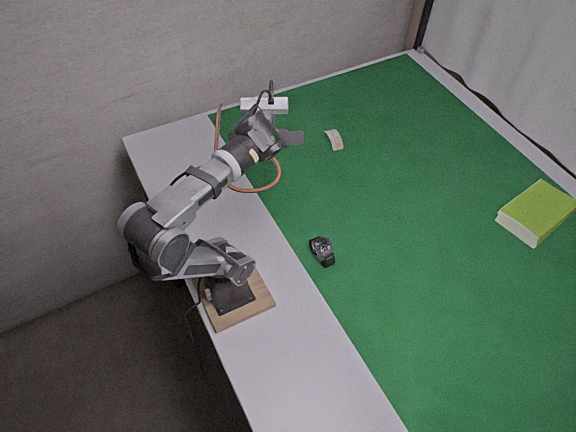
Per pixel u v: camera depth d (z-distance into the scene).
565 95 1.280
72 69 1.282
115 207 1.720
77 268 1.845
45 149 1.410
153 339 1.879
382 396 0.948
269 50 1.576
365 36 1.757
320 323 1.043
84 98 1.359
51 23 1.173
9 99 1.252
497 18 1.381
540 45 1.286
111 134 1.491
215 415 1.707
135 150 1.363
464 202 1.264
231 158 0.752
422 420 0.920
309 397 0.944
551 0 1.218
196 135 1.407
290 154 1.363
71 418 1.691
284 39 1.576
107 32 1.260
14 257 1.643
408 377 0.971
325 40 1.671
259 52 1.561
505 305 1.077
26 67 1.217
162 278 0.732
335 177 1.311
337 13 1.613
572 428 0.916
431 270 1.131
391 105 1.508
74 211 1.635
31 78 1.243
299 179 1.304
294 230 1.197
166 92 1.486
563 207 1.204
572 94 1.262
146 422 1.688
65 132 1.404
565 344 1.022
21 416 1.692
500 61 1.442
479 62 1.497
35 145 1.384
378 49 1.842
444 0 1.546
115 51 1.308
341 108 1.494
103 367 1.807
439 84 1.579
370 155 1.367
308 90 1.547
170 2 1.290
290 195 1.268
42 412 1.702
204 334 1.896
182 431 1.671
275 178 1.290
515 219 1.178
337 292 1.090
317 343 1.014
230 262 0.909
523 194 1.232
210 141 1.392
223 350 1.001
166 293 2.006
